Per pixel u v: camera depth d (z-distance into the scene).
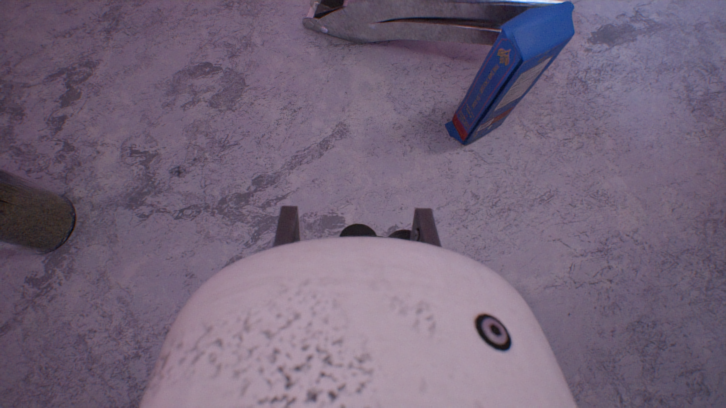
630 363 0.261
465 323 0.062
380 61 0.316
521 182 0.293
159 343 0.253
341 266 0.068
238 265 0.075
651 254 0.282
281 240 0.094
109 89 0.300
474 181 0.292
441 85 0.312
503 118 0.282
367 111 0.303
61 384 0.245
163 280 0.264
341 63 0.314
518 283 0.273
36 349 0.249
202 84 0.304
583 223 0.286
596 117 0.310
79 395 0.243
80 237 0.269
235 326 0.061
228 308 0.065
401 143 0.297
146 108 0.297
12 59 0.304
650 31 0.334
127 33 0.314
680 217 0.290
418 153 0.296
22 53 0.306
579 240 0.283
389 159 0.294
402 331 0.058
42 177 0.280
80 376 0.246
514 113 0.308
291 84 0.307
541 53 0.197
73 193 0.278
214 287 0.072
